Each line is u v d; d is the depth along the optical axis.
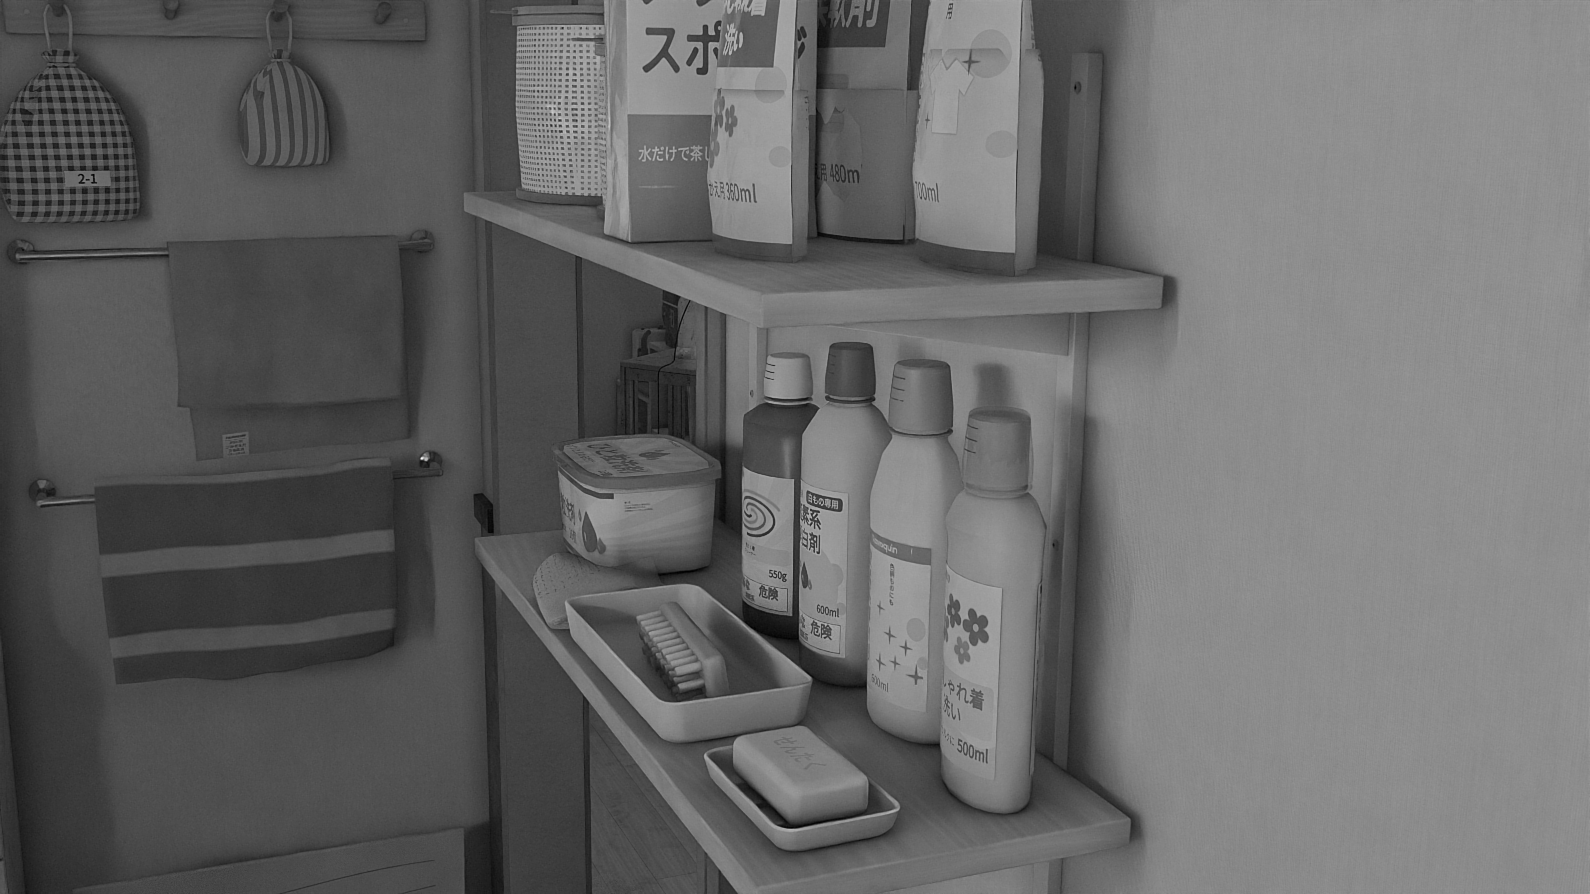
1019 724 1.028
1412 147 0.796
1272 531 0.915
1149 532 1.025
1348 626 0.863
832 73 1.147
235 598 2.691
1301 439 0.887
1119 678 1.069
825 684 1.265
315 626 2.743
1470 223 0.766
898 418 1.124
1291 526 0.899
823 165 1.162
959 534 1.025
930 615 1.127
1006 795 1.036
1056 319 1.066
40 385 2.631
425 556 2.928
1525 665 0.754
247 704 2.861
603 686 1.256
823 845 0.993
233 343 2.639
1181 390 0.984
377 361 2.730
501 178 2.661
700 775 1.098
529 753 2.884
